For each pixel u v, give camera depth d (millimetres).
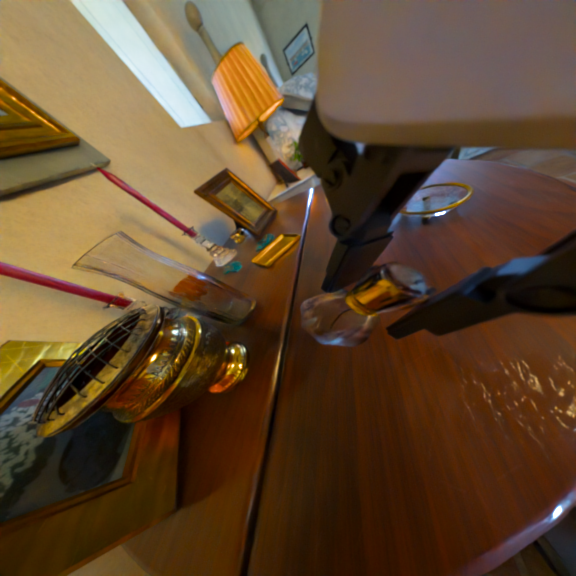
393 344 143
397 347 140
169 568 124
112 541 117
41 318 314
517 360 103
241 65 734
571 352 95
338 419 129
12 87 328
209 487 144
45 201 349
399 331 65
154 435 179
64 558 105
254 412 167
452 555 76
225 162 903
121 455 160
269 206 574
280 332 219
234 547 114
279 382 184
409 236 211
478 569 72
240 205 505
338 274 75
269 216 563
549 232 137
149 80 897
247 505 125
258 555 106
